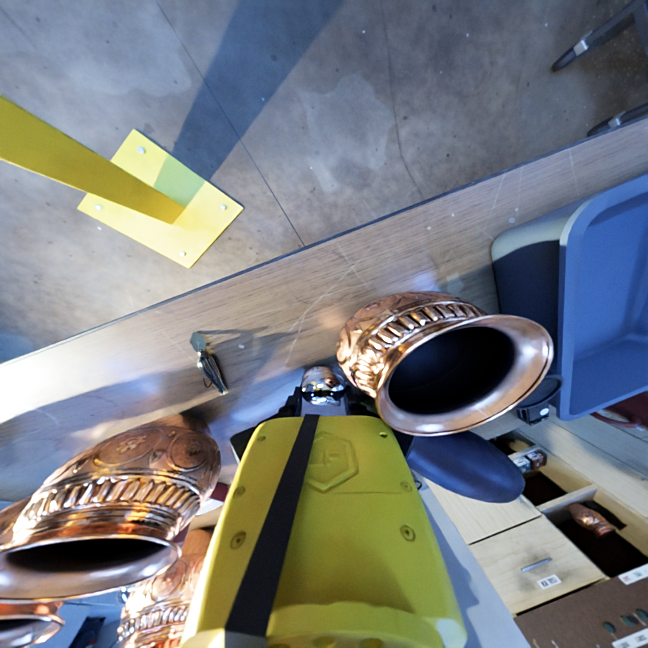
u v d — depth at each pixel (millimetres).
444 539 1369
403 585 62
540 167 188
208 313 193
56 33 506
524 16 649
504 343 129
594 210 133
